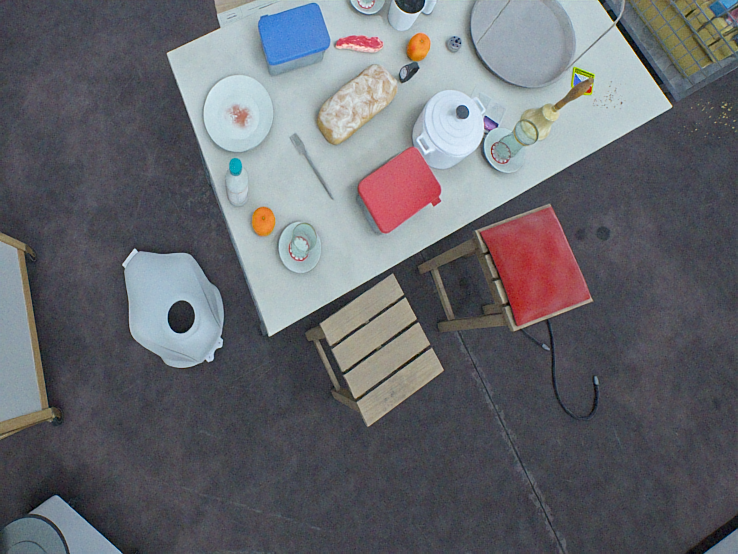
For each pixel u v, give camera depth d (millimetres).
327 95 960
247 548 1377
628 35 1869
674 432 1456
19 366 1295
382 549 1373
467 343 1537
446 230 876
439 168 900
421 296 1581
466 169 911
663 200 1671
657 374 1504
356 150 924
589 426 1462
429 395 1492
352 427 1467
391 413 1478
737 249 1618
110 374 1518
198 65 983
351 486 1420
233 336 1549
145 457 1448
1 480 1433
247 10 1359
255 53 990
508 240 1127
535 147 923
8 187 1706
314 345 1539
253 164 918
